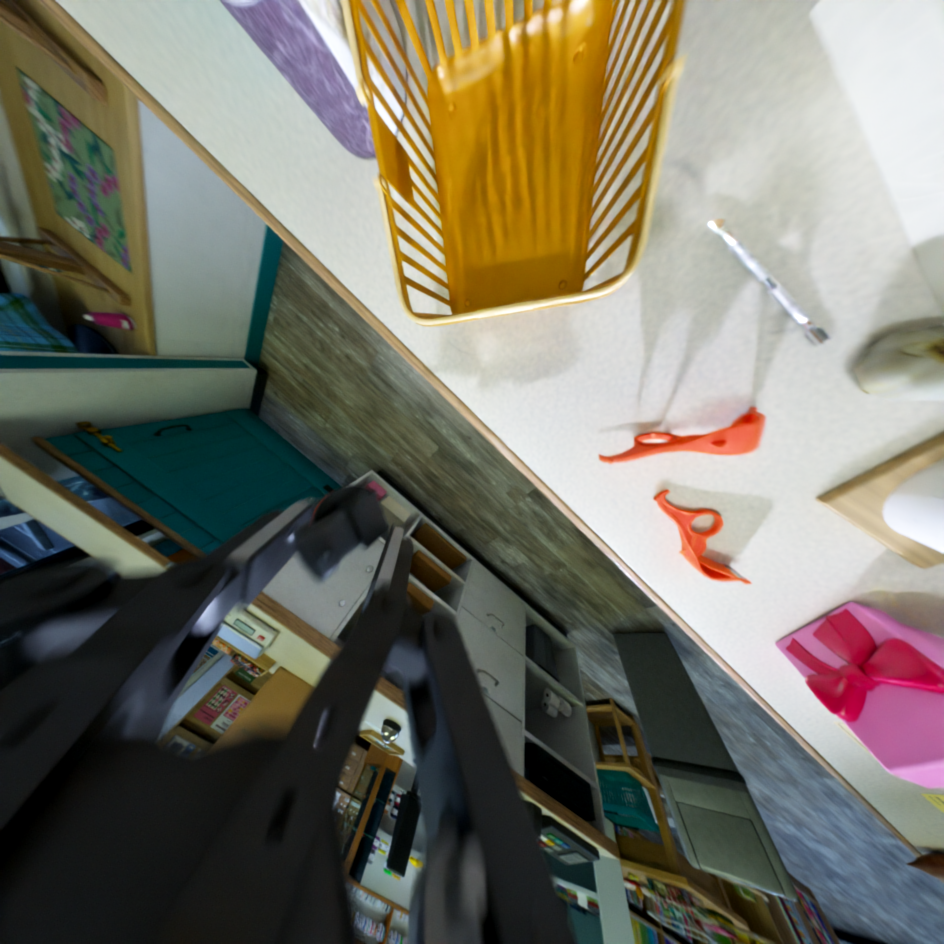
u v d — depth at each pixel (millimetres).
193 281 911
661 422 200
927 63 96
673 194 143
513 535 1468
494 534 1506
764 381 171
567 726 1355
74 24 182
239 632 728
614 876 1529
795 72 116
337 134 156
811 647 242
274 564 80
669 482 221
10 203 764
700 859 926
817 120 120
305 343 1238
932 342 127
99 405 884
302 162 184
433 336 217
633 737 2019
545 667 1434
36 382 728
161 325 932
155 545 2413
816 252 139
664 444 180
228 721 2137
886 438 168
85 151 658
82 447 865
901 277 135
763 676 300
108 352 1000
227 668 3462
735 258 148
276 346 1293
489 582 1481
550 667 1464
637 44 124
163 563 756
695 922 1402
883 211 127
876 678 197
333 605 851
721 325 164
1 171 722
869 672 201
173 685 50
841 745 320
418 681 67
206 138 193
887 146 115
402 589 80
